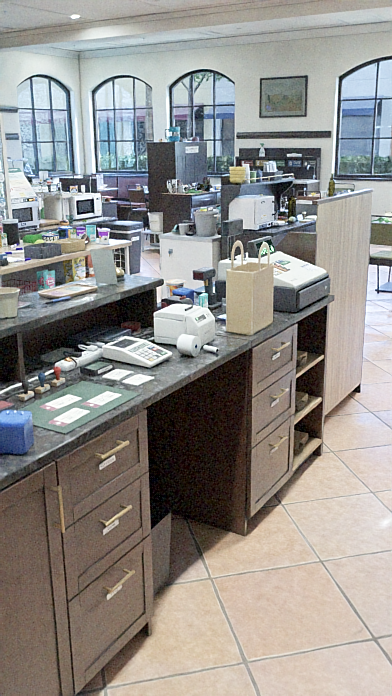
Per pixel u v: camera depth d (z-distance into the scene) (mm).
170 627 2346
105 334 2622
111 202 8550
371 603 2454
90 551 1922
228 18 8690
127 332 2674
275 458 3001
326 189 11244
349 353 4147
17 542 1660
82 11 8943
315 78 10873
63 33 10063
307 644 2260
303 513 3045
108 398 2042
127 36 9643
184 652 2232
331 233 3590
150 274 8428
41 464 1691
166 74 12234
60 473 1754
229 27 8969
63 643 1868
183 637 2299
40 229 7048
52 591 1800
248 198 5695
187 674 2142
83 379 2218
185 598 2493
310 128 11122
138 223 8336
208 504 2931
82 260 4640
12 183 6780
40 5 8506
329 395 3939
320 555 2738
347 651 2226
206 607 2444
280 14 8334
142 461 2076
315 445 3480
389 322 6128
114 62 12734
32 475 1664
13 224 4753
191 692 2070
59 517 1776
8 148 11965
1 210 6683
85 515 1873
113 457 1943
